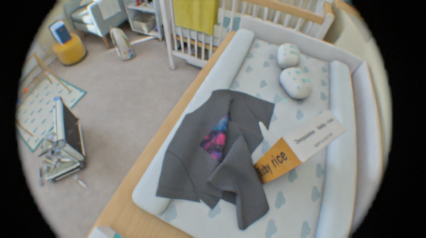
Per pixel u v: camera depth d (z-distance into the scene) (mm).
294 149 217
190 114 401
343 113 417
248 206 321
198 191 337
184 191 329
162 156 346
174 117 464
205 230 301
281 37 613
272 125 428
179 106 485
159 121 1496
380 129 387
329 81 523
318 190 341
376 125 369
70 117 1203
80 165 1190
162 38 2188
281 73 485
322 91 500
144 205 298
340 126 238
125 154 1322
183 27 1345
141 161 395
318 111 457
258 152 388
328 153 379
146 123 1481
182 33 1446
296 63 502
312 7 1327
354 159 347
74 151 1056
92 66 1881
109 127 1449
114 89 1688
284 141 227
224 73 481
